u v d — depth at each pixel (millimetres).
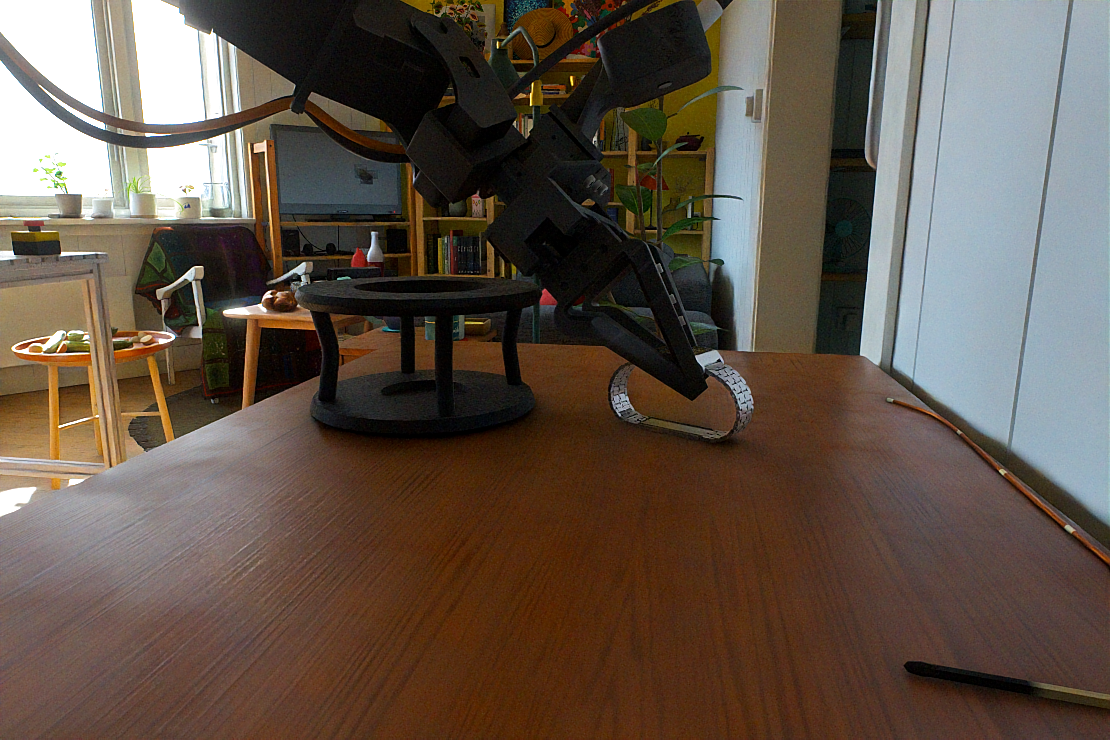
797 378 501
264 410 410
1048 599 215
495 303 359
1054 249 330
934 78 501
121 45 3809
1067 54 325
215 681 174
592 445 353
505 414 382
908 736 158
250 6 326
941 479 311
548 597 213
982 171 413
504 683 174
